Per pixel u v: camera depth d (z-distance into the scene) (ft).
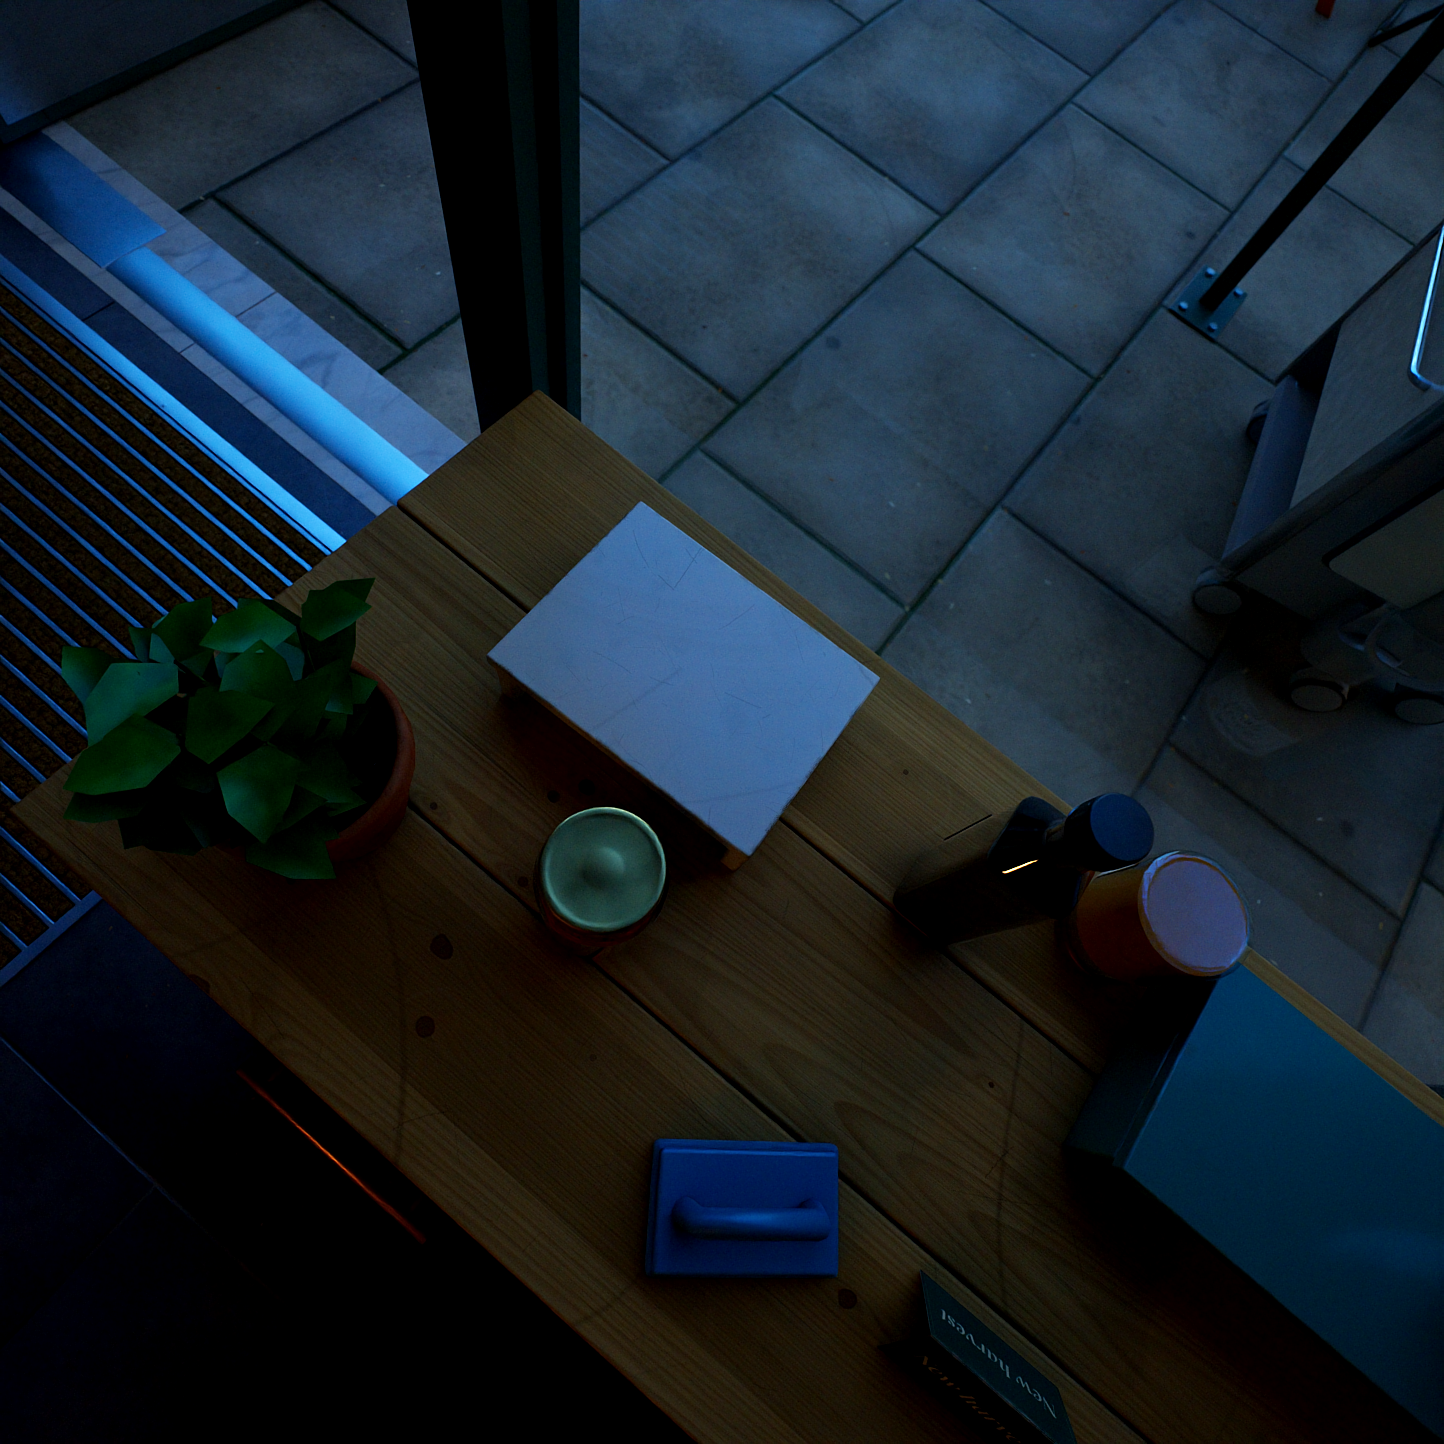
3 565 3.346
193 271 3.988
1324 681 4.009
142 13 4.123
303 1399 2.621
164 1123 2.808
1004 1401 1.444
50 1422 2.503
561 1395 2.735
